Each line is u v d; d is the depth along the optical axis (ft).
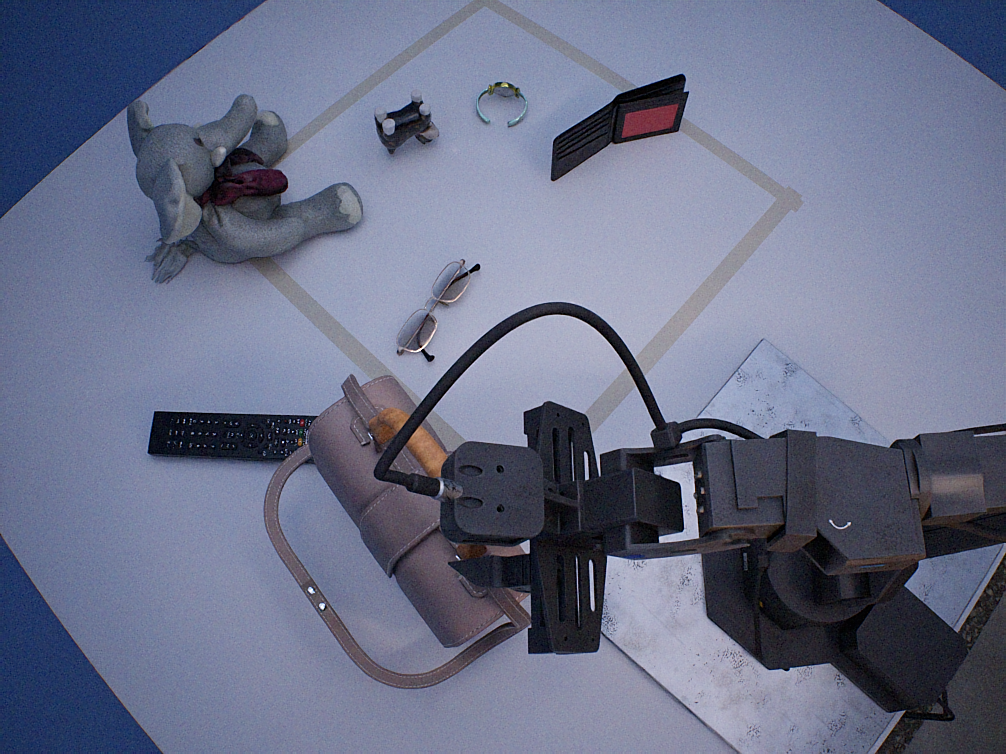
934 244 2.928
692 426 1.326
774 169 3.061
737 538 1.229
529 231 2.963
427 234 2.966
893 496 1.161
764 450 1.213
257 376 2.765
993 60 3.194
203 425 2.628
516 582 1.456
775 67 3.271
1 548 2.467
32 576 2.496
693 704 2.300
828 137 3.124
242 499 2.600
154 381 2.765
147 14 3.000
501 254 2.928
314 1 3.471
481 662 2.396
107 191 3.093
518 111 3.180
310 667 2.393
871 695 2.257
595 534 1.330
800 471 1.188
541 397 2.717
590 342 2.790
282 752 2.291
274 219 2.760
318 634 2.432
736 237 2.942
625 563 2.470
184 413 2.645
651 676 2.340
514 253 2.928
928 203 3.002
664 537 2.498
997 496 1.174
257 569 2.511
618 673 2.374
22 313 2.887
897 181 3.042
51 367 2.795
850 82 3.244
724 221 2.969
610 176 3.051
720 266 2.895
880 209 2.989
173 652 2.407
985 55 3.210
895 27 3.390
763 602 2.287
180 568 2.512
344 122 3.180
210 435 2.614
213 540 2.548
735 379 2.693
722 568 2.427
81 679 2.226
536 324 2.819
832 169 3.062
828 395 2.665
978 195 3.020
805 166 3.067
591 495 1.318
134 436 2.688
